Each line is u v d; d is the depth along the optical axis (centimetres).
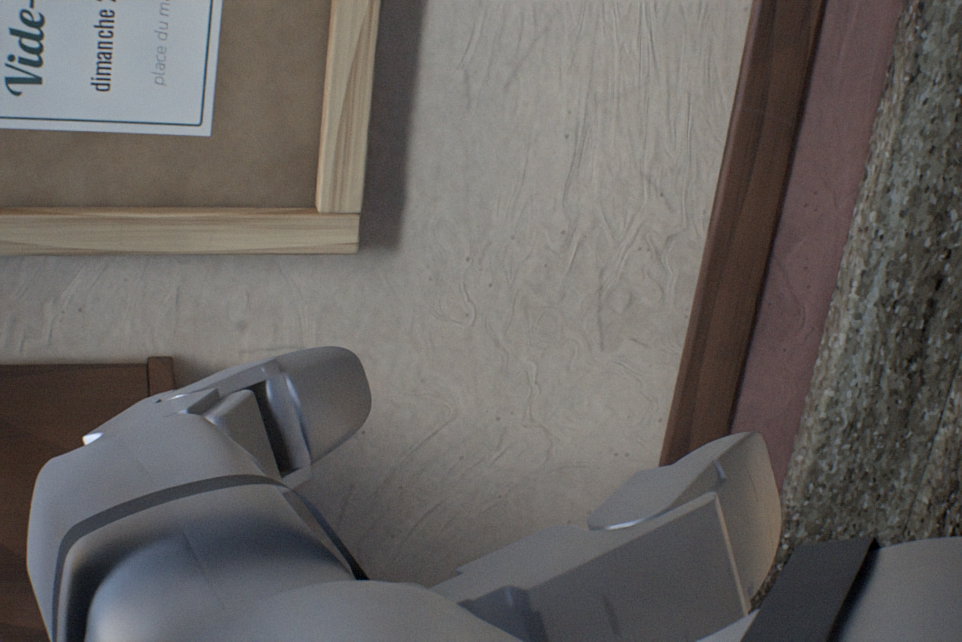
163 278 62.0
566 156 64.1
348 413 29.8
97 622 16.8
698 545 19.9
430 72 60.5
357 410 30.1
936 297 70.0
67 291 61.1
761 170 66.1
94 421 57.6
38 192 56.9
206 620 16.2
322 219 60.1
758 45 62.9
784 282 70.2
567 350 69.2
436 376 68.0
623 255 67.4
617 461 73.3
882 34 64.8
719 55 63.5
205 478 18.9
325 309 64.8
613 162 64.8
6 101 54.6
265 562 17.2
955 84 64.1
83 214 57.3
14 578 47.9
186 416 22.2
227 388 27.4
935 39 62.7
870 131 67.2
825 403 71.5
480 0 59.4
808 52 63.7
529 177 64.1
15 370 60.3
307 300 64.3
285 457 28.4
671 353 70.8
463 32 60.0
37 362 62.4
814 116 66.0
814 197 68.2
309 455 28.7
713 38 63.0
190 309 63.1
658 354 70.7
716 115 64.9
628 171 65.2
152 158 57.5
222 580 16.9
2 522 50.6
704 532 20.0
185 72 56.0
